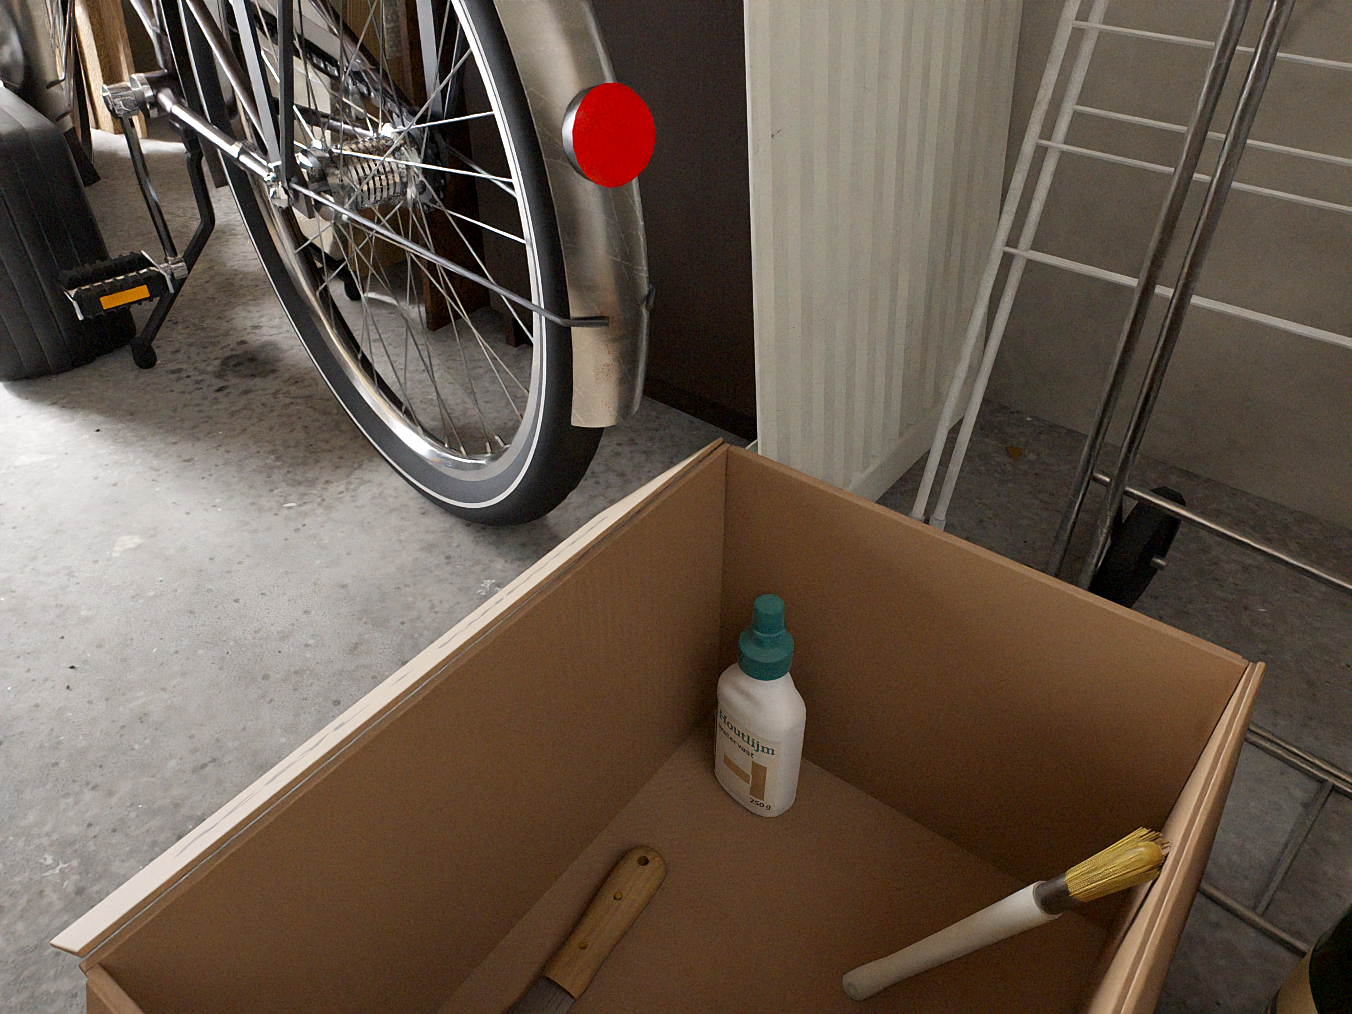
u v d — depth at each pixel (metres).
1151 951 0.350
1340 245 0.808
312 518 0.922
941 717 0.600
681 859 0.644
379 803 0.450
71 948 0.369
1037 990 0.579
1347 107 0.760
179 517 0.922
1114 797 0.549
